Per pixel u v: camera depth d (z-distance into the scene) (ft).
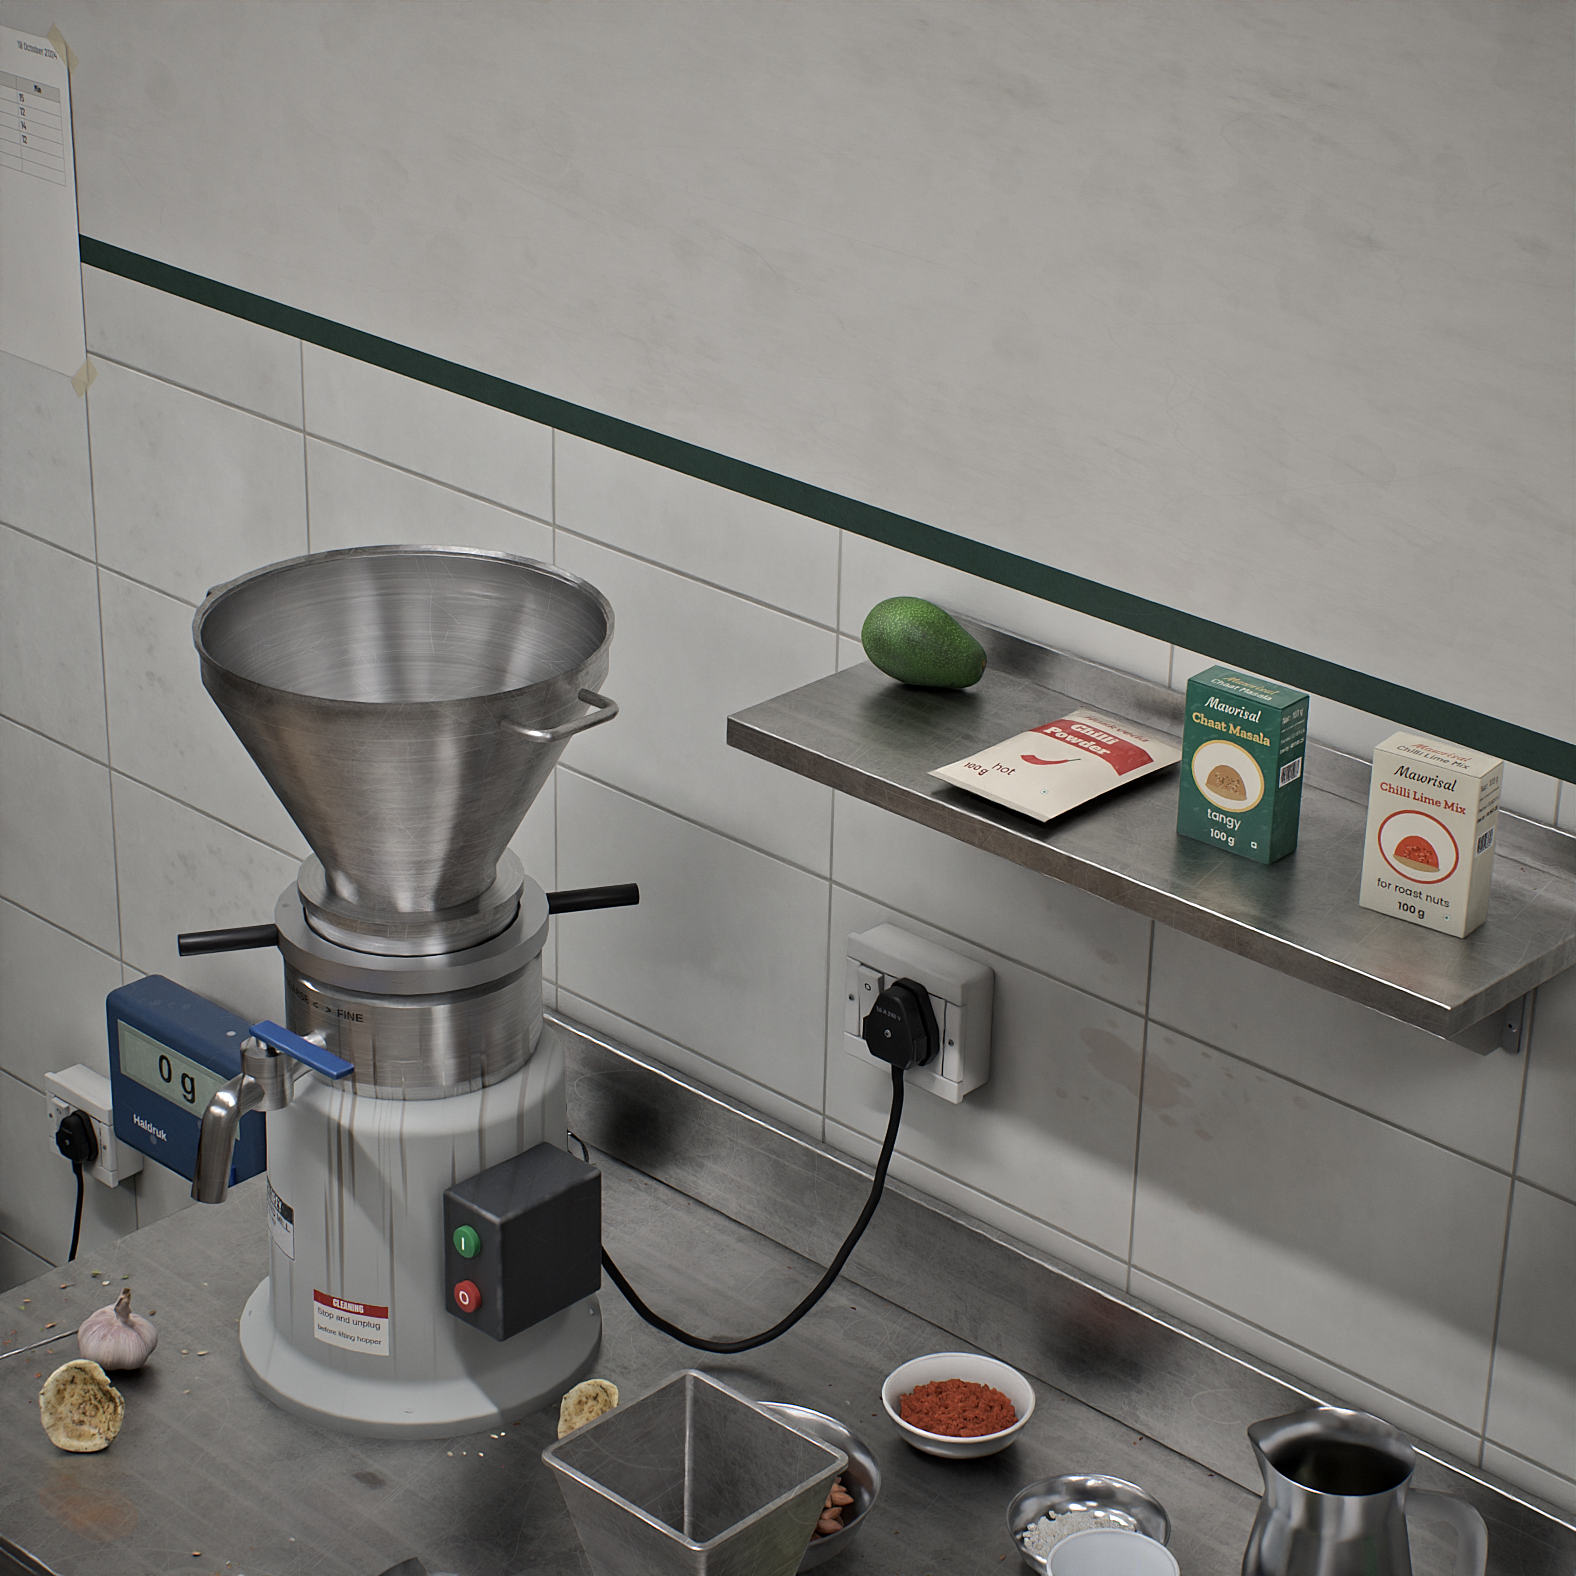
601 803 9.385
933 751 7.809
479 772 7.885
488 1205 8.200
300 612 8.482
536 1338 8.650
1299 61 7.207
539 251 8.938
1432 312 7.159
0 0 10.202
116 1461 8.395
